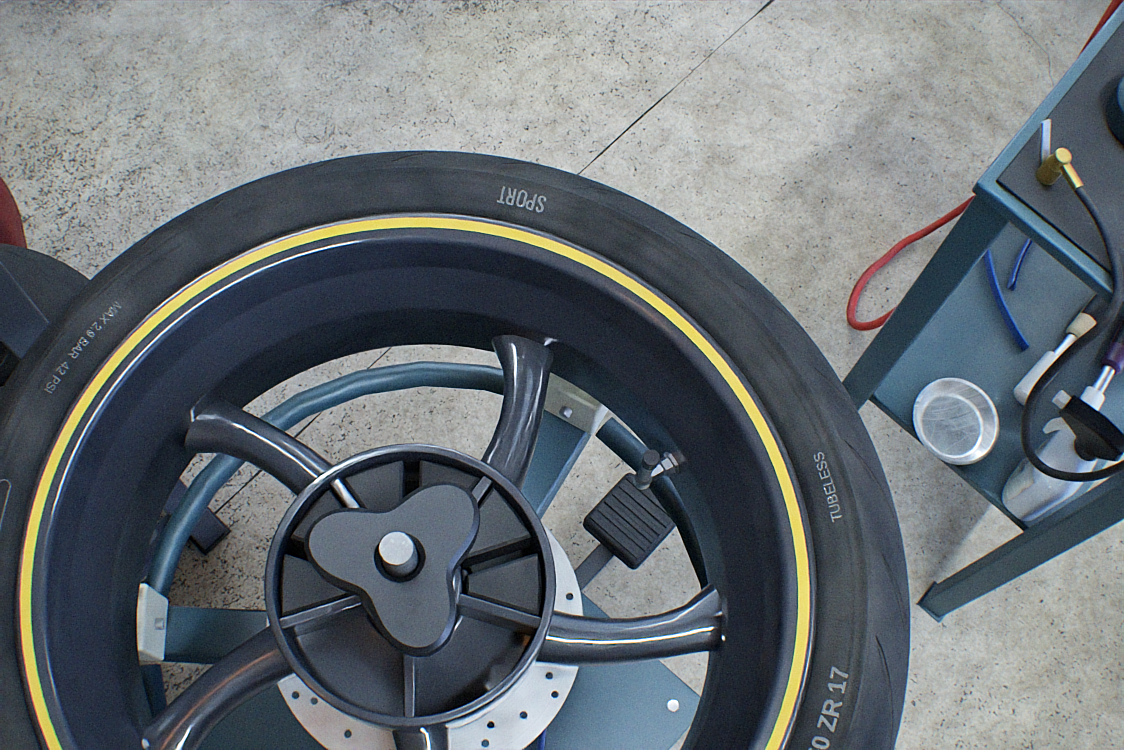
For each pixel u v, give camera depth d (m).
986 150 1.839
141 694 0.706
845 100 1.862
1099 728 1.482
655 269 0.719
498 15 1.897
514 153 1.792
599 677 1.485
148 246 0.706
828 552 0.654
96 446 0.678
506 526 0.681
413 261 0.742
